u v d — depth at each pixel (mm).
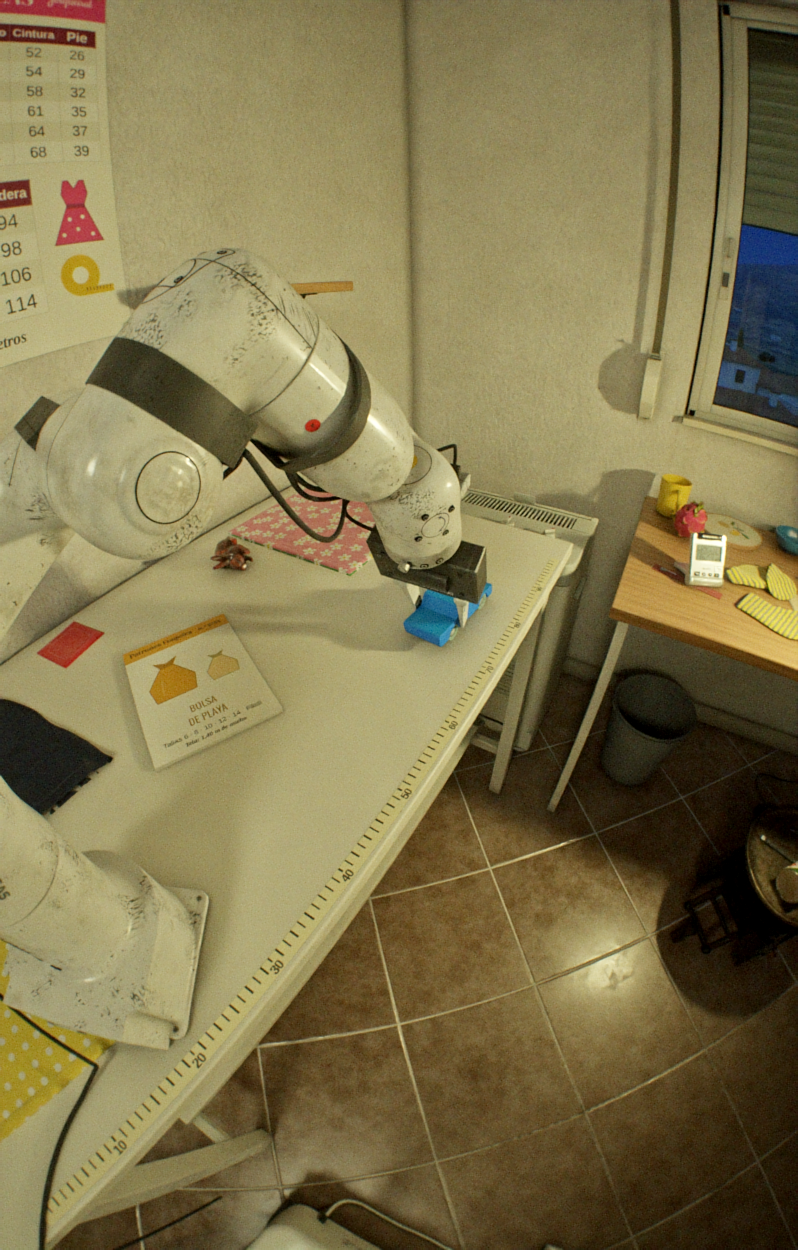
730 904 798
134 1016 212
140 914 264
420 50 760
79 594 691
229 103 541
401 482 316
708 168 661
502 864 1098
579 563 1004
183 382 171
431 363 1315
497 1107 625
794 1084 511
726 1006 713
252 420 208
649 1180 439
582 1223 392
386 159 913
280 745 486
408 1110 631
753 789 1184
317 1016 798
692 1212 353
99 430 158
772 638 680
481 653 598
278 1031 764
